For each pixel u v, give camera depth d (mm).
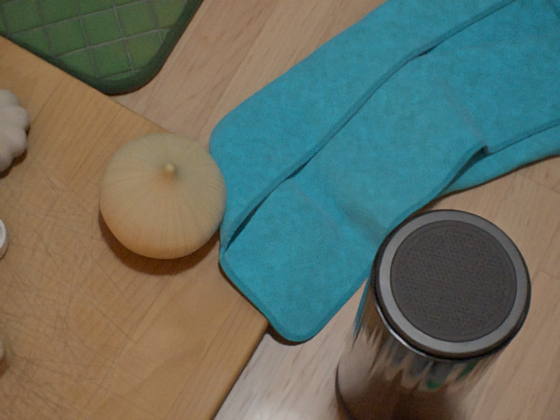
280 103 759
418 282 535
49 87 754
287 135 752
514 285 536
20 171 733
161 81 781
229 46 791
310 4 805
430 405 605
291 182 742
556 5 807
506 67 775
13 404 684
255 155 735
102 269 714
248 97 763
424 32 786
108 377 692
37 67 758
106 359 695
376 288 537
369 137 757
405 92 757
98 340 699
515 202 761
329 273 727
